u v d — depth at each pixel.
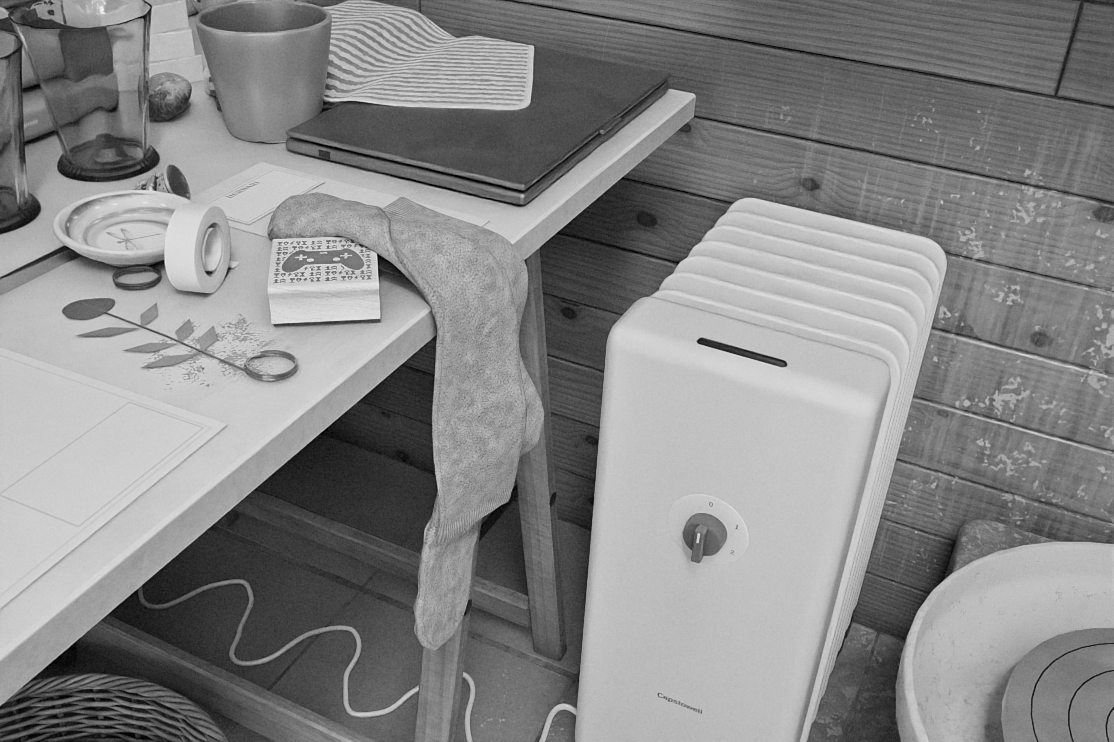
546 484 1.165
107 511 0.508
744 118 1.212
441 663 1.072
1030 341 1.186
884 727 1.337
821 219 1.143
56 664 1.363
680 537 0.977
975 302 1.193
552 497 1.189
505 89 0.979
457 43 1.095
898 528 1.377
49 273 0.702
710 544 0.944
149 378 0.605
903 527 1.374
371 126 0.893
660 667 1.070
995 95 1.083
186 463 0.543
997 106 1.087
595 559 1.042
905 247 1.117
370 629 1.437
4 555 0.480
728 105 1.213
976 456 1.281
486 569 1.543
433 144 0.865
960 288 1.193
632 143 0.943
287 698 1.335
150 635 1.285
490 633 1.441
